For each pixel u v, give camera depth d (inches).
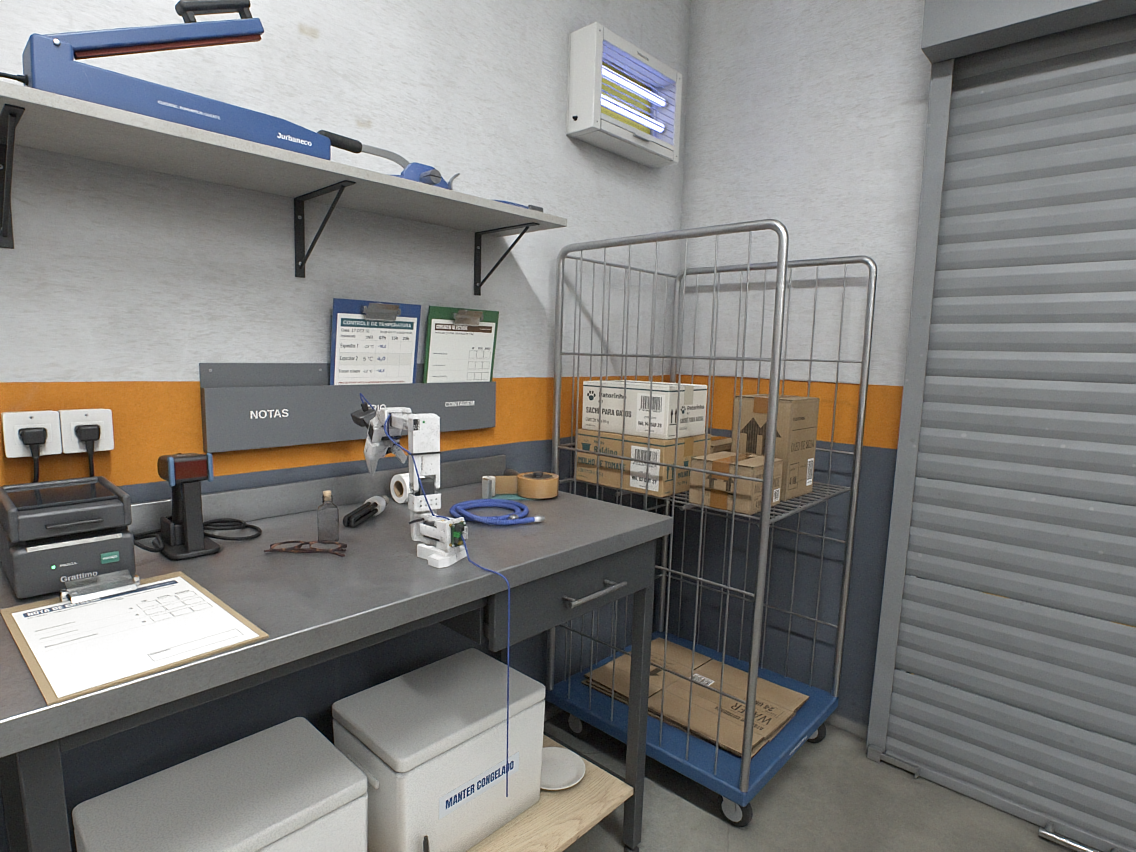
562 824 55.48
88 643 29.83
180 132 37.58
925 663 73.98
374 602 36.45
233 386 50.91
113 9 42.44
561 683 82.56
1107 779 62.60
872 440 78.76
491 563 43.84
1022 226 65.65
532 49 70.25
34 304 41.13
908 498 73.31
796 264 79.83
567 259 78.05
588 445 75.22
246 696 54.34
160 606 34.40
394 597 37.29
